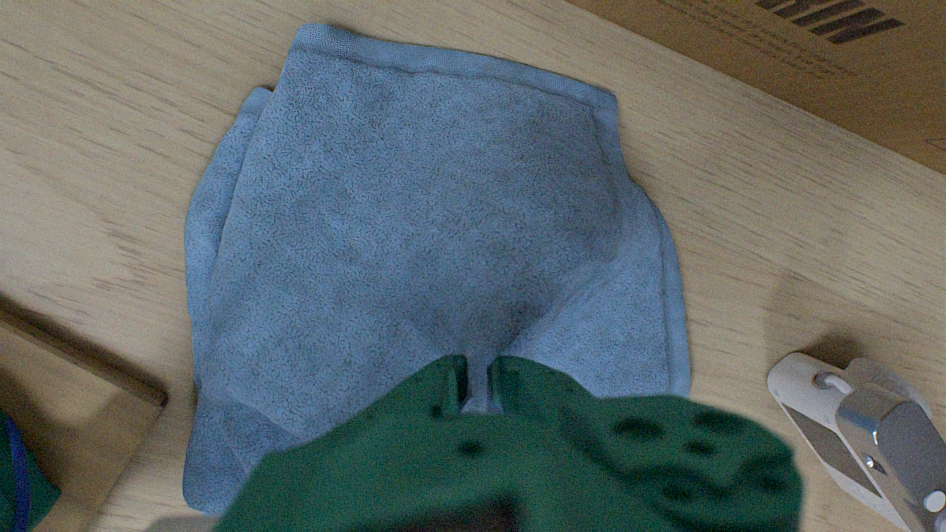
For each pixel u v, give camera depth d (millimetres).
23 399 195
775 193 244
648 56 227
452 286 152
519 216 158
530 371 123
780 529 53
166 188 204
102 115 197
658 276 233
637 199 210
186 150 203
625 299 230
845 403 214
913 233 258
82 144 197
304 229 181
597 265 157
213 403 186
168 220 205
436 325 155
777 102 239
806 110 238
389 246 175
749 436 64
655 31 214
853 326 259
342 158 192
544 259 146
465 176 177
